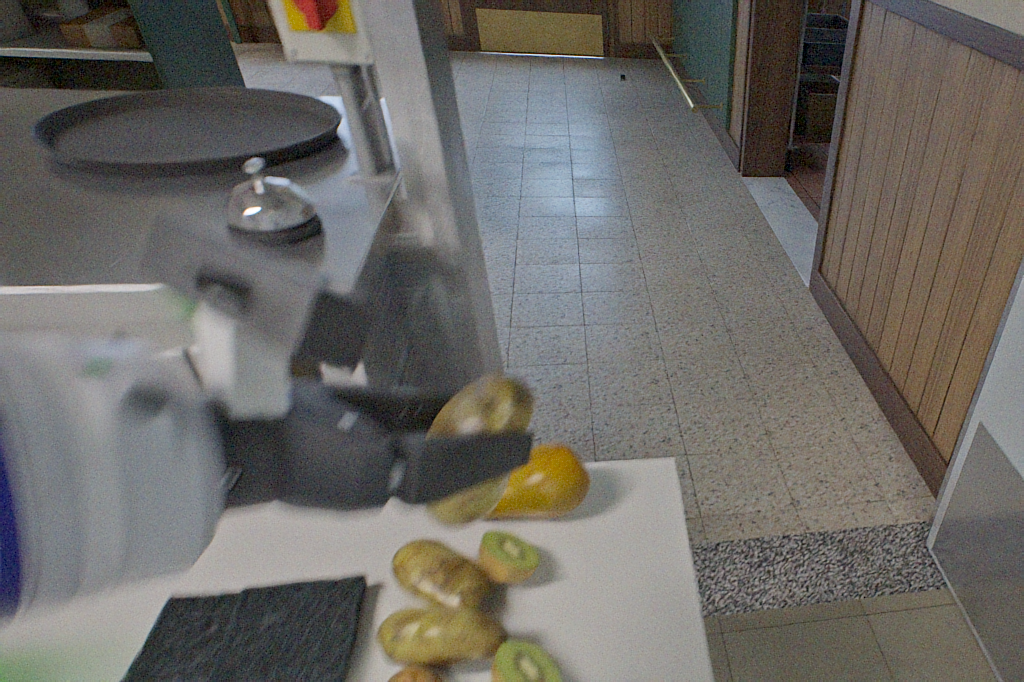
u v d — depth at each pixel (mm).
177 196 806
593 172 3624
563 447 696
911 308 1942
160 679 541
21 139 907
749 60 3422
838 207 2423
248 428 286
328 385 369
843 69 2251
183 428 248
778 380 2253
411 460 320
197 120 1004
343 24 758
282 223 720
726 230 3167
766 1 3230
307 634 570
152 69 2678
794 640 1488
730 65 3733
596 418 2028
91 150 885
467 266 942
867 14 2072
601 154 3856
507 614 621
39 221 731
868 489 1878
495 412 388
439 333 974
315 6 720
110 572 241
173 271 286
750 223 3253
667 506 741
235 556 648
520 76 5066
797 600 1568
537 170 3585
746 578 1606
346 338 260
